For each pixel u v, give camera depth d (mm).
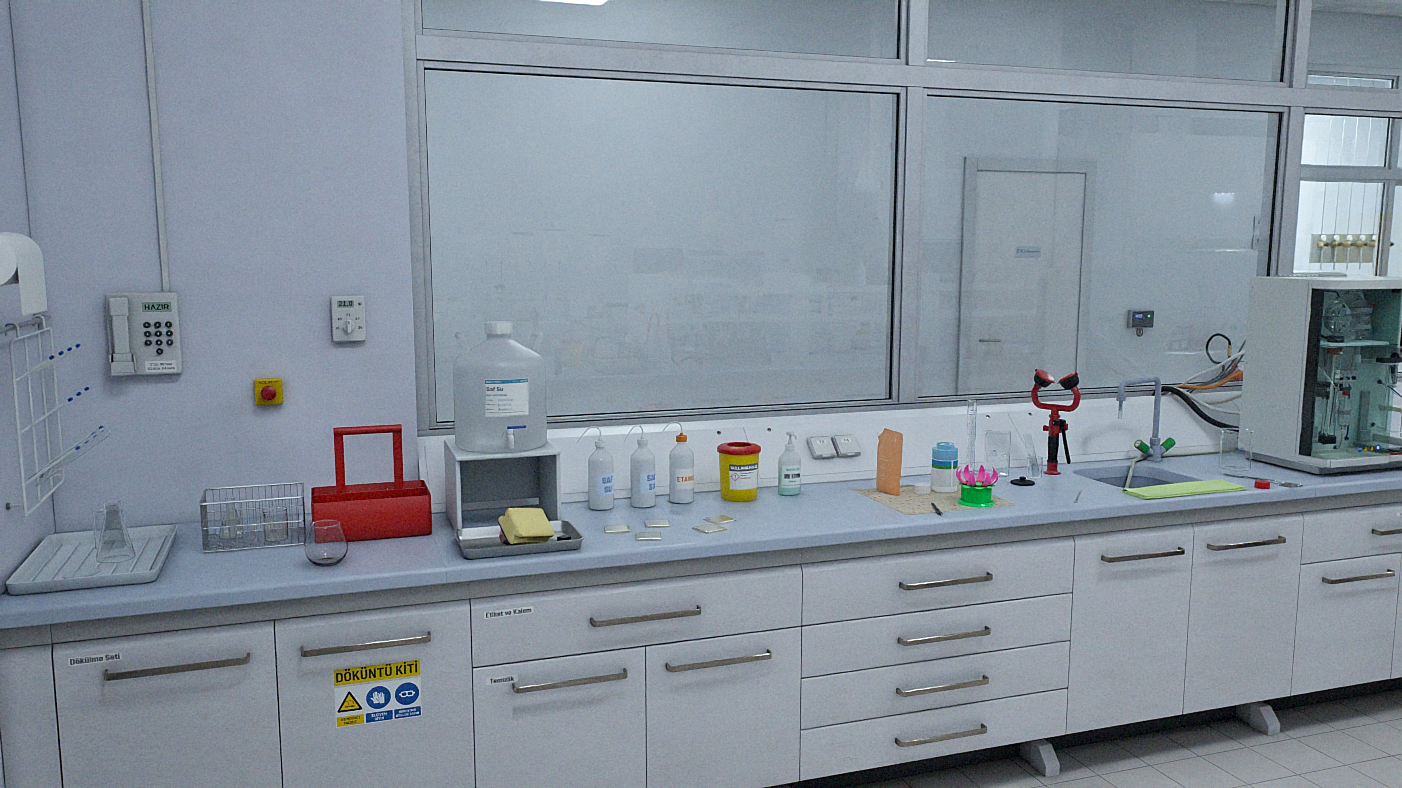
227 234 3014
